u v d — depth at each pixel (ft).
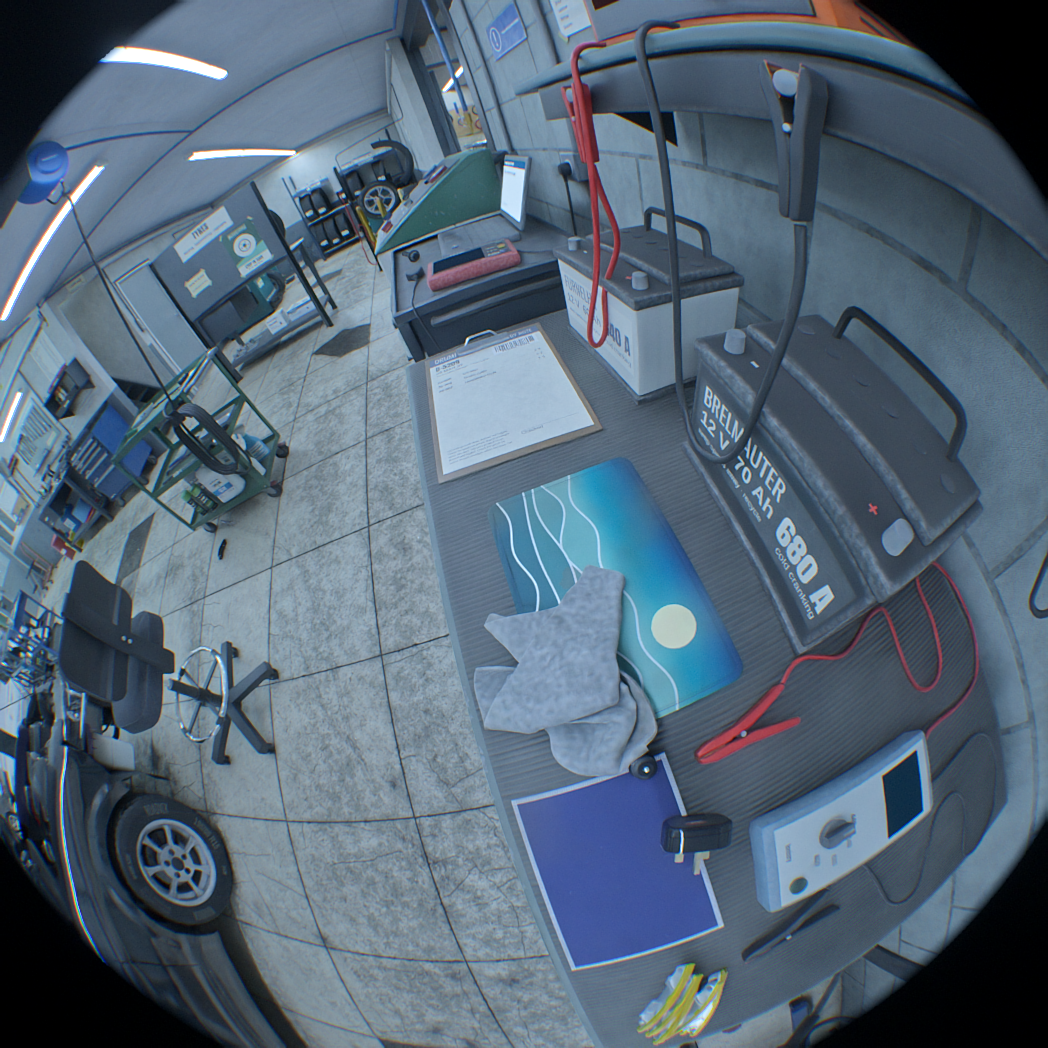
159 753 3.801
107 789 1.623
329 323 10.314
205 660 4.712
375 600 4.663
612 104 0.679
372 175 16.291
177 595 5.722
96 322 7.028
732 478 1.137
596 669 0.980
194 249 6.524
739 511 1.156
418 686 3.927
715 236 1.605
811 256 1.071
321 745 3.691
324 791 3.346
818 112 0.211
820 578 0.772
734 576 1.142
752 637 1.019
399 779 3.350
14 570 7.702
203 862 2.310
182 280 7.027
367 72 5.839
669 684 1.013
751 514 1.076
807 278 1.169
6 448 4.933
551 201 3.487
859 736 0.718
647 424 1.578
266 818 3.151
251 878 2.566
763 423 0.847
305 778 3.461
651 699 1.003
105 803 1.450
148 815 1.986
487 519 1.499
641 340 1.379
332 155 14.251
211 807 3.230
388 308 9.896
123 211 4.303
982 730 0.433
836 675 0.857
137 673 2.374
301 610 4.835
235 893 2.357
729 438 1.074
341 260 16.727
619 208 2.359
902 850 0.378
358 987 1.564
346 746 3.648
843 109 0.172
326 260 18.303
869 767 0.583
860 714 0.755
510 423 1.742
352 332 9.630
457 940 2.127
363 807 3.197
